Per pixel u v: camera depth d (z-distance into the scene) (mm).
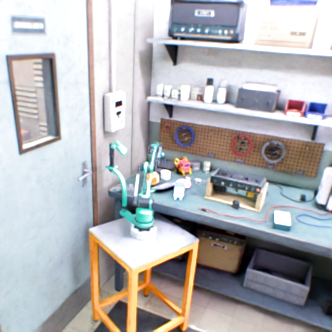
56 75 1597
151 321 2341
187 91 2290
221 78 2331
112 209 2467
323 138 2214
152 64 2495
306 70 2102
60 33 1564
